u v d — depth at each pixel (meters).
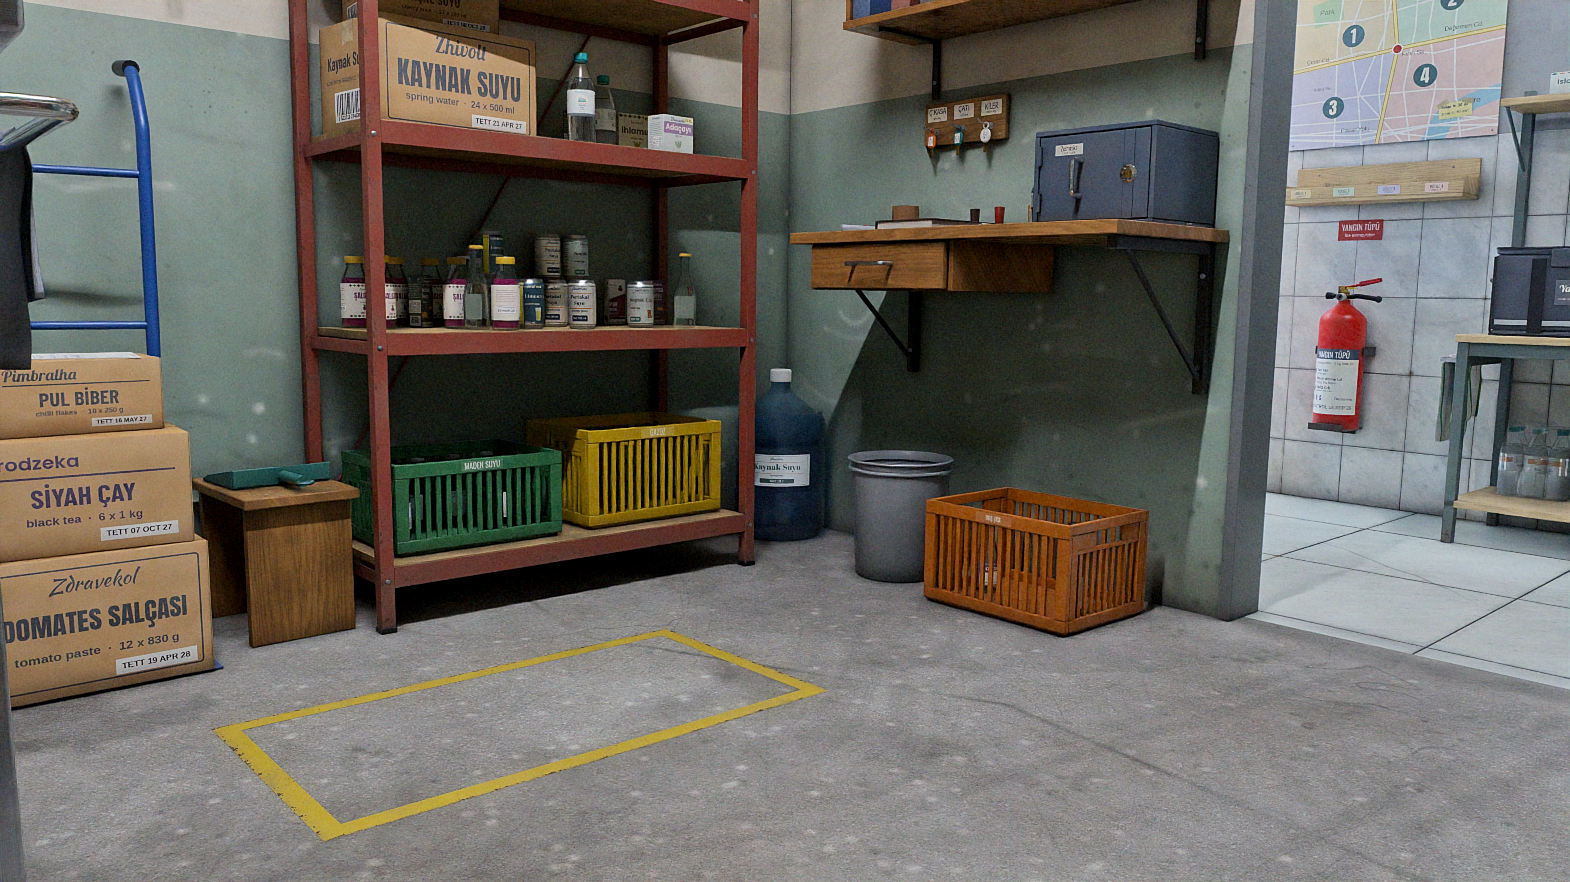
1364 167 3.925
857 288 2.969
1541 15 3.508
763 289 3.494
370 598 2.639
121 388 2.010
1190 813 1.588
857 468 2.861
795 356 3.558
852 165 3.312
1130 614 2.573
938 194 3.082
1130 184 2.365
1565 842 1.507
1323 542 3.404
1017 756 1.781
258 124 2.487
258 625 2.260
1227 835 1.523
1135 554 2.559
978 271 2.597
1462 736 1.879
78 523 1.941
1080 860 1.451
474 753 1.763
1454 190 3.596
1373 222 3.928
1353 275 3.994
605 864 1.426
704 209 3.314
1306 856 1.466
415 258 2.756
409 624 2.438
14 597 1.880
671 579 2.857
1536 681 2.159
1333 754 1.800
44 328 2.113
